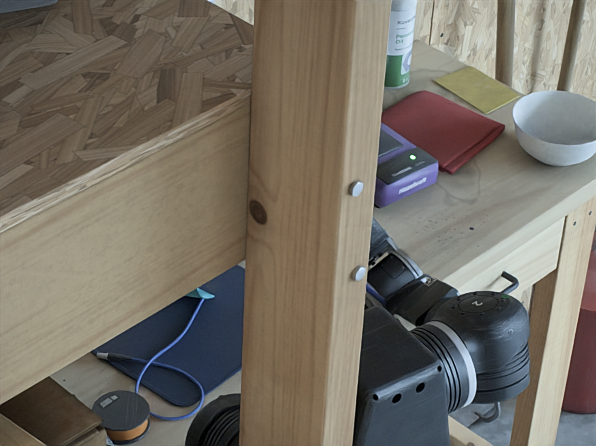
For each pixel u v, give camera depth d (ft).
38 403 4.105
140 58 4.038
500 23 9.865
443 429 6.050
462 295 6.306
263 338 4.336
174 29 4.146
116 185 3.764
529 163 8.760
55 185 3.633
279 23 3.784
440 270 8.048
